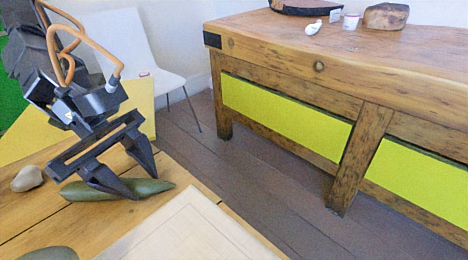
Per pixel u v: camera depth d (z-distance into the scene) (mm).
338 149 944
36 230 332
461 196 696
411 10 1072
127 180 358
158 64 1850
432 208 775
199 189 380
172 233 321
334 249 1019
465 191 682
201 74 2192
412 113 685
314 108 962
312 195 1249
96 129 313
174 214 344
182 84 1423
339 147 936
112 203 365
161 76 1508
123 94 282
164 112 1981
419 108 666
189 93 2176
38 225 339
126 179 360
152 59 1618
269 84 1071
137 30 1491
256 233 317
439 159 711
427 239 1039
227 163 1466
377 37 924
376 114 776
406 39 885
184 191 377
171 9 1734
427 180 746
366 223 1110
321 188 1284
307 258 993
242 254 294
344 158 951
